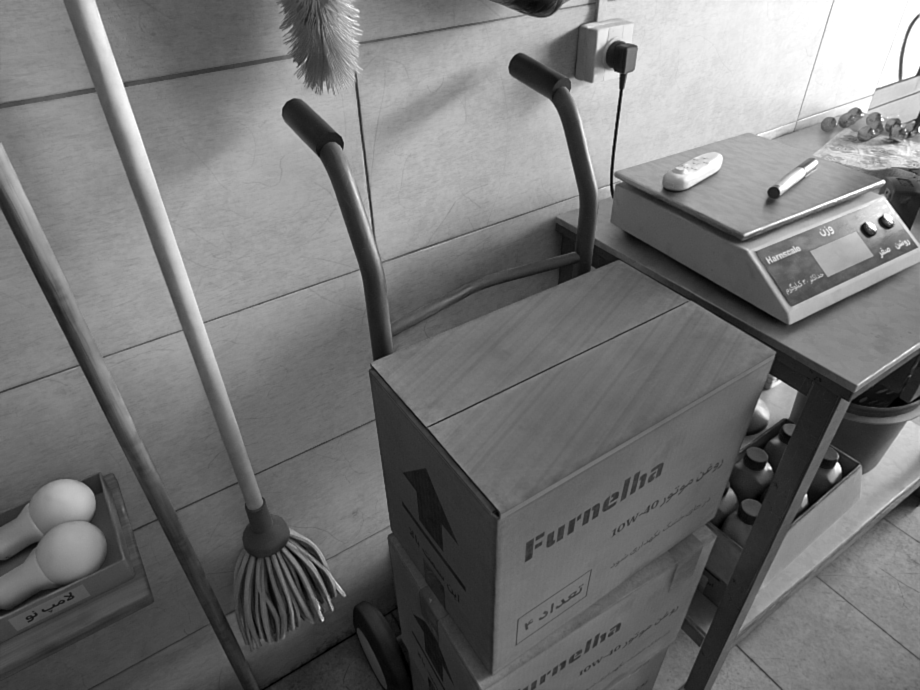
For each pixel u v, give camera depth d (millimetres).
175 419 848
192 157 692
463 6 780
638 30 957
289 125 687
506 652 708
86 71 599
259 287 818
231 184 731
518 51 857
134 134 594
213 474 932
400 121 811
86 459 805
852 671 1288
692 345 708
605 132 1028
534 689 804
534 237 1060
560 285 808
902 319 807
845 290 821
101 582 686
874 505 1365
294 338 890
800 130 1338
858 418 1270
